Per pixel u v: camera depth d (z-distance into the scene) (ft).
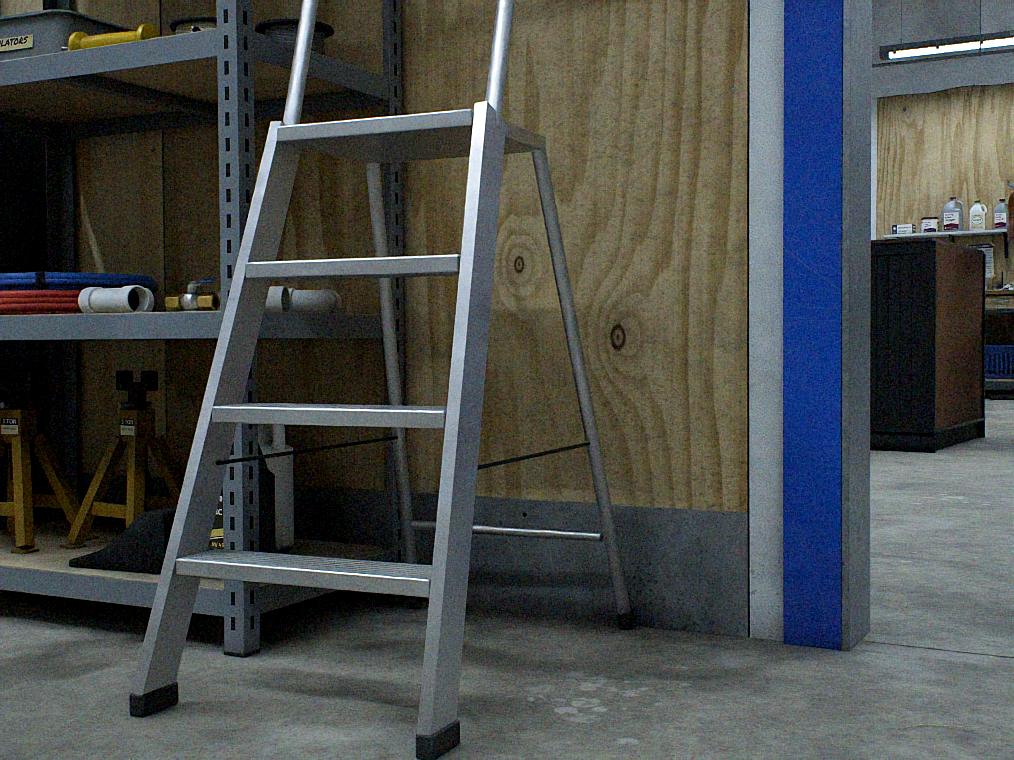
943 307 17.635
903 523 10.580
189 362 8.273
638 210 6.758
